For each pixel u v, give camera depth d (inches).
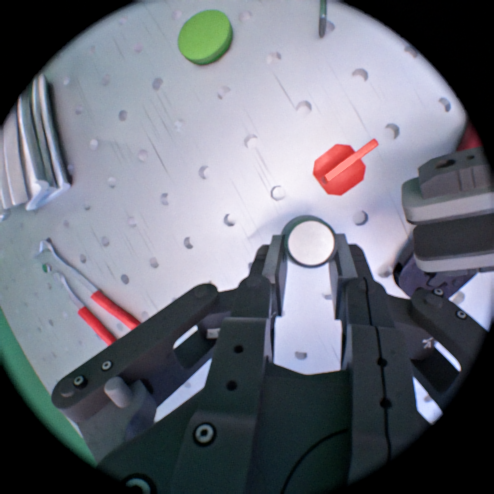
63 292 11.63
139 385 2.41
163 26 7.60
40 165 8.50
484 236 2.49
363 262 3.57
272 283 3.48
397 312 2.61
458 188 2.30
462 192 2.27
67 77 9.44
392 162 6.59
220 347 2.15
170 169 8.72
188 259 9.31
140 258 9.99
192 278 9.44
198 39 6.90
